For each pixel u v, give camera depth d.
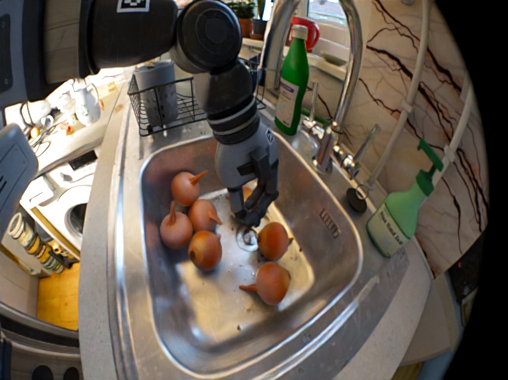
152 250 0.245
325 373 0.098
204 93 0.138
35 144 0.510
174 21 0.087
